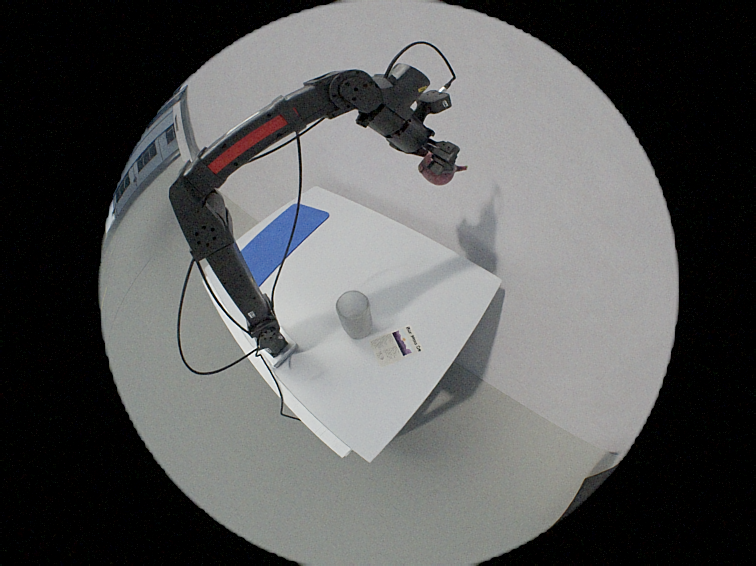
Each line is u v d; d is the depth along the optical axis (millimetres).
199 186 192
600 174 307
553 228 499
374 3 195
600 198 344
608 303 471
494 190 556
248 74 687
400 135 302
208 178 192
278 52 506
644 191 208
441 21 230
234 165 208
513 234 605
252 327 412
